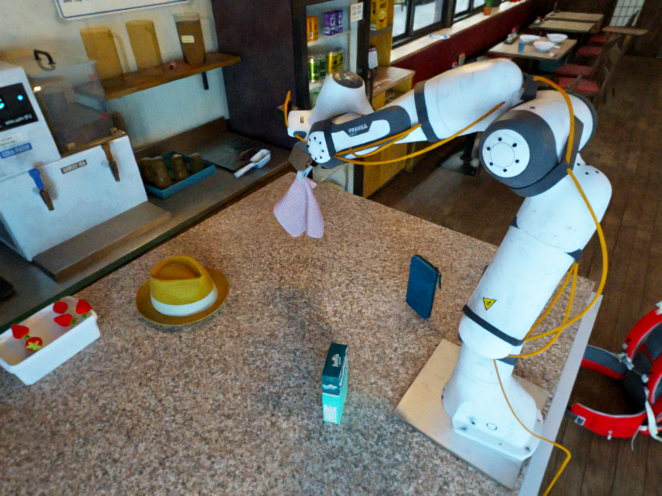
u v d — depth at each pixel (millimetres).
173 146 2165
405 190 3568
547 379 1069
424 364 1108
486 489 863
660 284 2609
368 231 1595
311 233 1215
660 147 4185
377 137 764
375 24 3005
